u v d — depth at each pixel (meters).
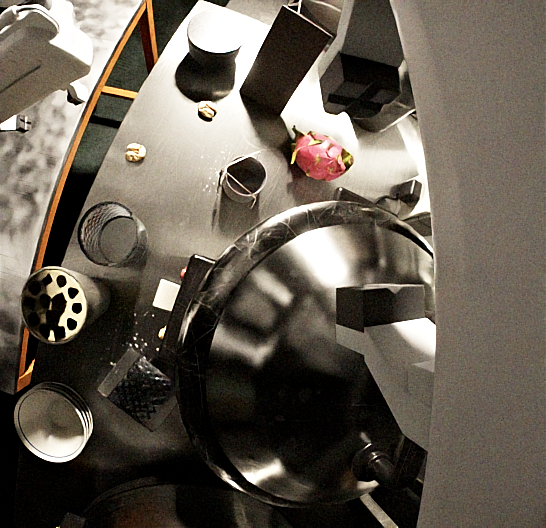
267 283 0.241
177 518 0.333
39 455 0.328
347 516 0.540
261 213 0.513
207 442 0.252
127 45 1.193
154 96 0.471
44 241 0.501
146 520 0.323
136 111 0.463
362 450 0.214
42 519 0.387
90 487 0.420
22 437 0.325
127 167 0.459
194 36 0.424
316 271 0.236
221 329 0.239
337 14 0.603
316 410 0.211
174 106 0.480
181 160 0.482
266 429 0.215
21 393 1.041
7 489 0.974
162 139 0.474
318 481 0.222
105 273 0.447
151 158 0.470
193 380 0.252
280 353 0.217
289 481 0.224
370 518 0.299
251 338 0.226
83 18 0.490
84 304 0.308
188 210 0.483
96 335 0.440
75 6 0.483
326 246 0.252
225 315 0.241
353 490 0.233
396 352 0.058
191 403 0.251
